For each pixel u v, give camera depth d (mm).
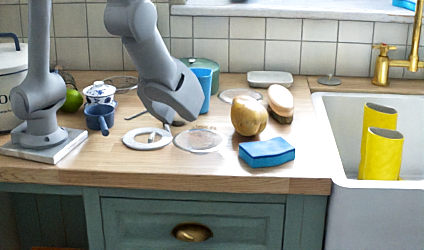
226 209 1186
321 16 1572
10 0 1622
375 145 1277
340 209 1124
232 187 1129
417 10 1515
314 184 1117
